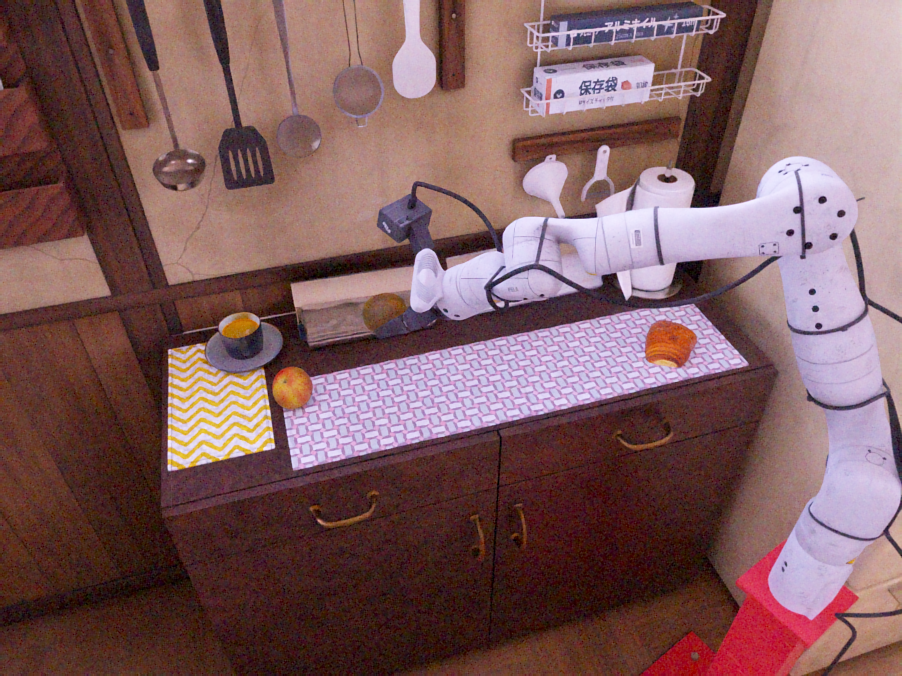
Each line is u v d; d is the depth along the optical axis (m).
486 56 1.268
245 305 1.452
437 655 1.676
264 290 1.442
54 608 1.865
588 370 1.347
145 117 1.146
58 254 1.267
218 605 1.293
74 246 1.267
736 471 1.538
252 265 1.398
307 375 1.270
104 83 1.113
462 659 1.774
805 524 1.035
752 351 1.386
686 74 1.411
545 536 1.475
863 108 1.156
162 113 1.168
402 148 1.333
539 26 1.261
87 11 1.029
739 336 1.421
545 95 1.259
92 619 1.862
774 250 0.780
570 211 1.543
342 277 1.435
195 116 1.186
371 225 1.419
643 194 1.395
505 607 1.623
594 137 1.419
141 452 1.620
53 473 1.583
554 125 1.397
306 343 1.417
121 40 1.066
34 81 1.078
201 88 1.161
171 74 1.134
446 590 1.497
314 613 1.404
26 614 1.848
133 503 1.716
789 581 1.097
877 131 1.139
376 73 1.142
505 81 1.309
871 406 0.906
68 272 1.294
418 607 1.508
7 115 1.044
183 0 1.073
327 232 1.400
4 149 1.073
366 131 1.291
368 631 1.510
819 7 1.201
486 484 1.298
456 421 1.250
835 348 0.841
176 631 1.836
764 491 1.625
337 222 1.393
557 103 1.276
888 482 0.914
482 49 1.258
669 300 1.513
